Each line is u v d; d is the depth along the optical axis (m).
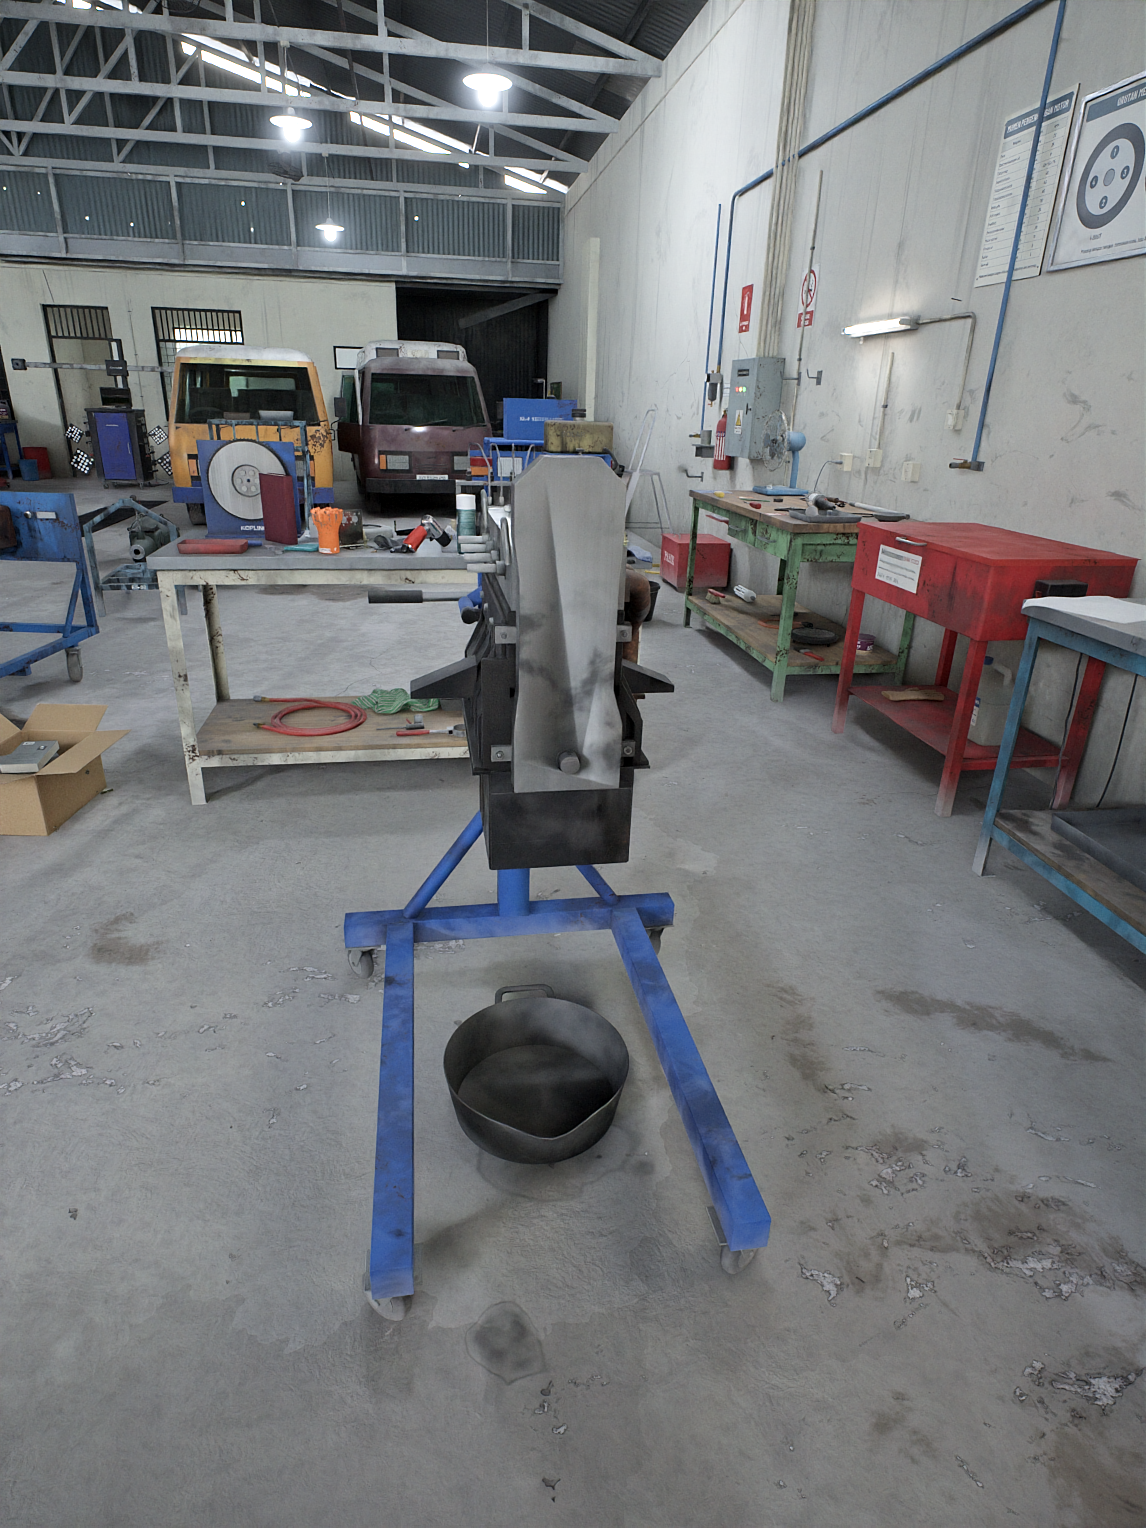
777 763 3.485
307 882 2.532
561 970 2.173
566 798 1.266
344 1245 1.452
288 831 2.826
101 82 8.804
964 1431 1.212
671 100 7.737
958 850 2.831
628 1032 1.965
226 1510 1.103
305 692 4.156
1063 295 3.182
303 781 3.196
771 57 5.614
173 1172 1.578
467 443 10.124
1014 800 3.212
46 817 2.735
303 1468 1.148
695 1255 1.452
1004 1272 1.439
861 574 3.523
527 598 1.104
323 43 7.512
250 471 2.990
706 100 6.845
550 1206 1.533
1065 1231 1.515
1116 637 2.088
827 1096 1.798
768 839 2.866
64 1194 1.529
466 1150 1.643
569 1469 1.156
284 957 2.191
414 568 2.789
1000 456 3.558
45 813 2.729
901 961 2.248
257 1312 1.342
